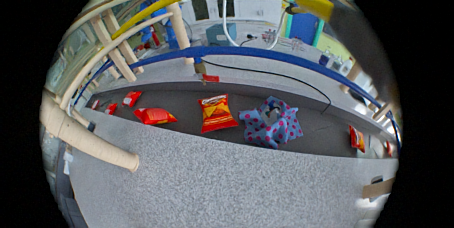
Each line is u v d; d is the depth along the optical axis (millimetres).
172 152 296
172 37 616
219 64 479
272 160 256
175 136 320
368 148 235
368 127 277
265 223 181
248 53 184
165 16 244
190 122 458
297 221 163
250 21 1539
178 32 359
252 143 386
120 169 279
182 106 507
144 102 573
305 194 195
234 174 252
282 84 378
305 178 216
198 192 239
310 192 194
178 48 661
